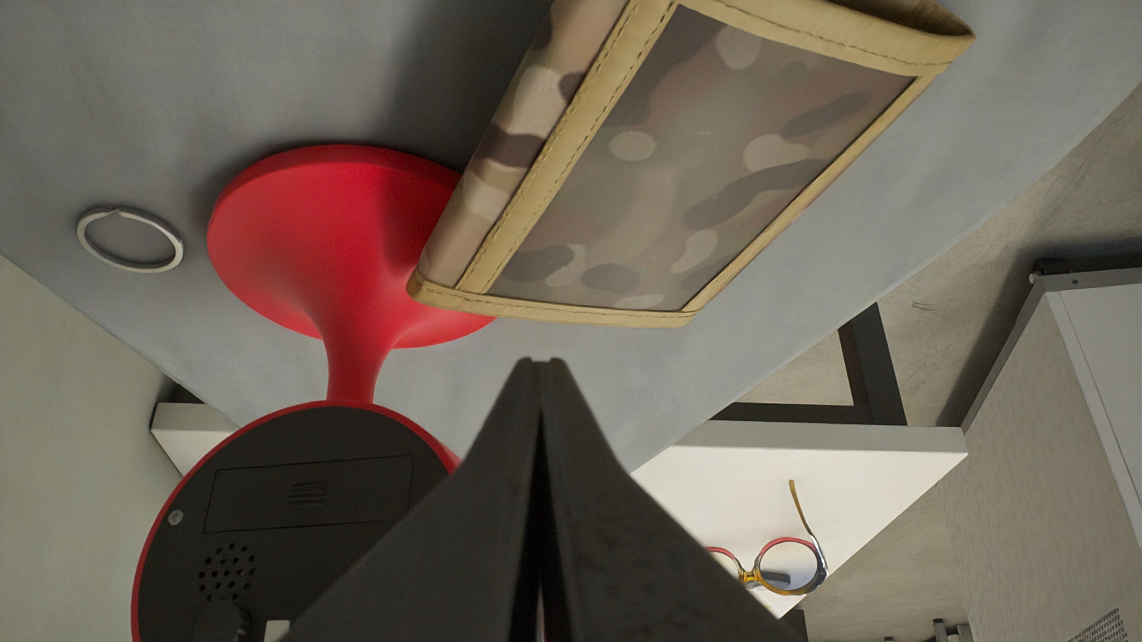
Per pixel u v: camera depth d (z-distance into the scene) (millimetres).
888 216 273
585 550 68
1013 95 231
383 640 58
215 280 300
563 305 265
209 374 355
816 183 235
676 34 180
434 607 61
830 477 705
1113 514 1425
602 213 228
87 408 531
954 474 2242
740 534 818
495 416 91
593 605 62
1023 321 1725
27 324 458
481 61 221
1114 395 1488
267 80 226
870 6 202
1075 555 1578
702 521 788
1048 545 1693
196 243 283
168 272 296
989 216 277
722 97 195
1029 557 1793
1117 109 1412
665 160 213
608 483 78
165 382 660
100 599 558
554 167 209
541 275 249
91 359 534
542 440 93
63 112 234
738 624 60
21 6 205
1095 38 215
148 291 305
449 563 66
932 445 671
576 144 203
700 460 674
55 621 499
